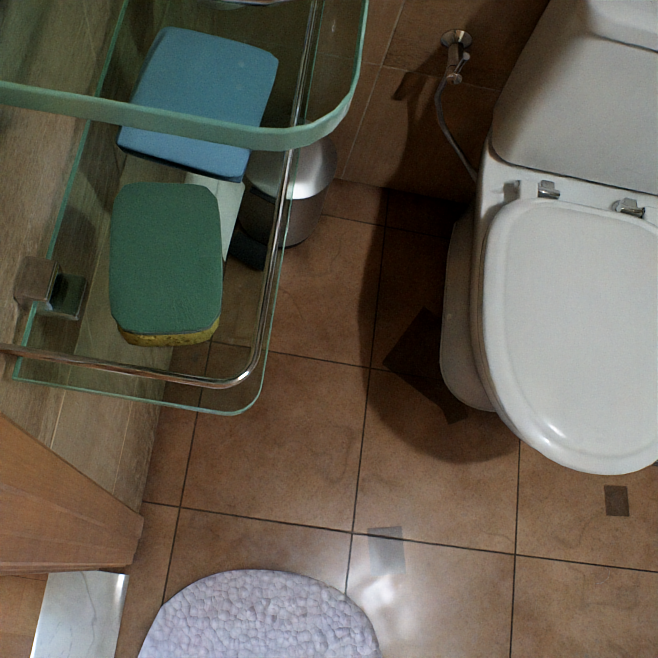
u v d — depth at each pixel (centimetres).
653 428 102.9
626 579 140.7
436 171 153.0
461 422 146.6
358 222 158.3
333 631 128.8
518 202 112.7
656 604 139.9
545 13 99.9
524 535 140.7
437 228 160.9
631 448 102.0
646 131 103.9
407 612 132.6
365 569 134.1
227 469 136.6
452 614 133.7
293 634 127.9
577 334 105.9
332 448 140.9
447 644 131.7
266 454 138.6
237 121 46.5
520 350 103.8
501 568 137.9
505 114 112.7
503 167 119.9
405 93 130.1
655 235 115.0
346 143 147.7
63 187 47.8
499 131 115.3
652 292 110.4
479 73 122.3
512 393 101.6
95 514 76.8
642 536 144.1
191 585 127.9
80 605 124.3
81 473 66.2
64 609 123.7
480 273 110.6
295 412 142.2
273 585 130.0
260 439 139.4
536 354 103.9
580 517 143.6
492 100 128.6
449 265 155.8
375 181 160.1
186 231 41.6
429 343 151.3
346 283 153.0
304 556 133.3
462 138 140.7
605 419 102.1
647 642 137.1
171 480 134.3
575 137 108.0
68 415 61.1
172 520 132.0
